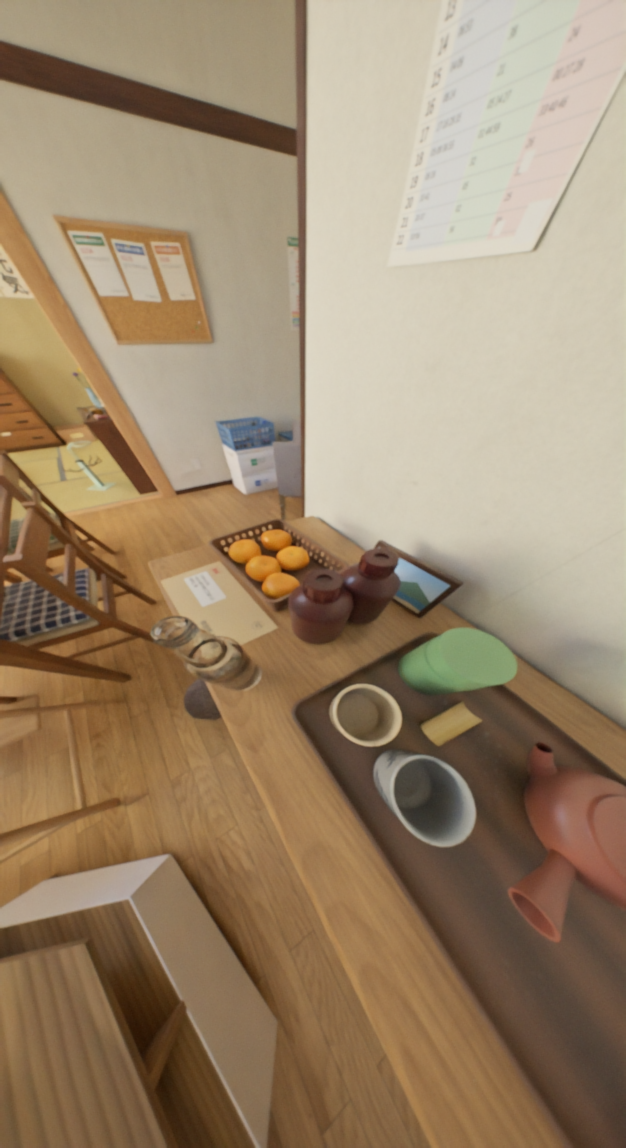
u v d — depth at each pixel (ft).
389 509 1.384
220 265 4.596
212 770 3.005
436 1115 0.499
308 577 0.831
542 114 0.479
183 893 2.189
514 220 0.565
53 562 5.577
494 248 0.609
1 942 1.725
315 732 0.950
